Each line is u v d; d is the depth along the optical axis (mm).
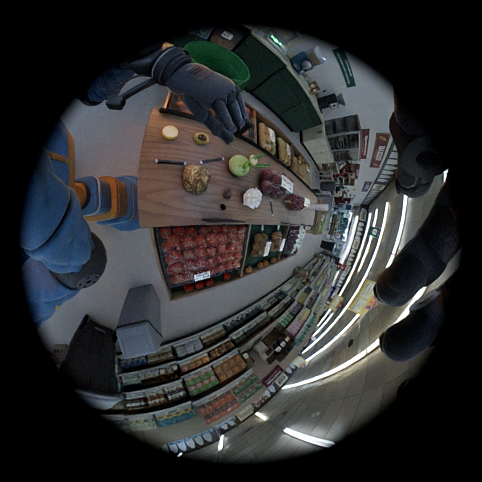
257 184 507
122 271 807
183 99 57
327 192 5075
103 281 648
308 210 1055
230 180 413
